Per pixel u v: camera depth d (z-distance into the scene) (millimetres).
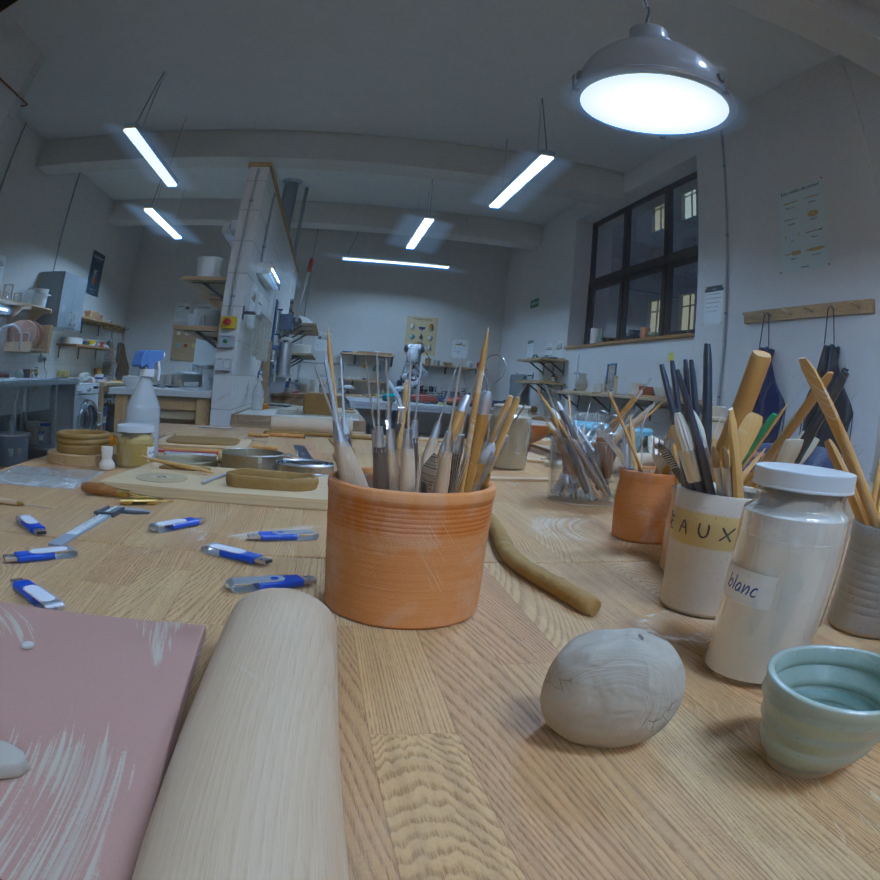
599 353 5100
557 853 177
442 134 4118
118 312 6813
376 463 405
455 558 424
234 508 762
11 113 2199
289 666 239
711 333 3478
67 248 4847
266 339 3232
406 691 325
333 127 4004
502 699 322
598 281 5566
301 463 1089
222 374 2802
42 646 269
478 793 223
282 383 4630
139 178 5000
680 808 205
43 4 1570
